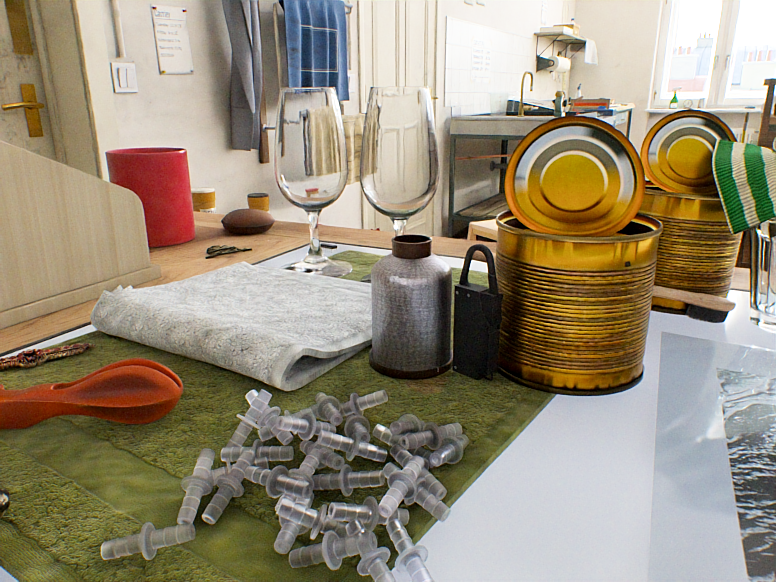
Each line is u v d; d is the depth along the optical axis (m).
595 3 6.883
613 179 0.320
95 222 0.491
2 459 0.274
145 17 1.996
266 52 2.524
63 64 1.850
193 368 0.362
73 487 0.254
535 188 0.326
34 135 1.886
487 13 4.639
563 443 0.291
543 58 5.923
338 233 0.727
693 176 0.439
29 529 0.230
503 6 4.924
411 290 0.331
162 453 0.277
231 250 0.640
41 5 1.825
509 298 0.334
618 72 6.959
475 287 0.337
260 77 2.385
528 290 0.322
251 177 2.542
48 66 1.871
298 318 0.394
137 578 0.206
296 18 2.493
